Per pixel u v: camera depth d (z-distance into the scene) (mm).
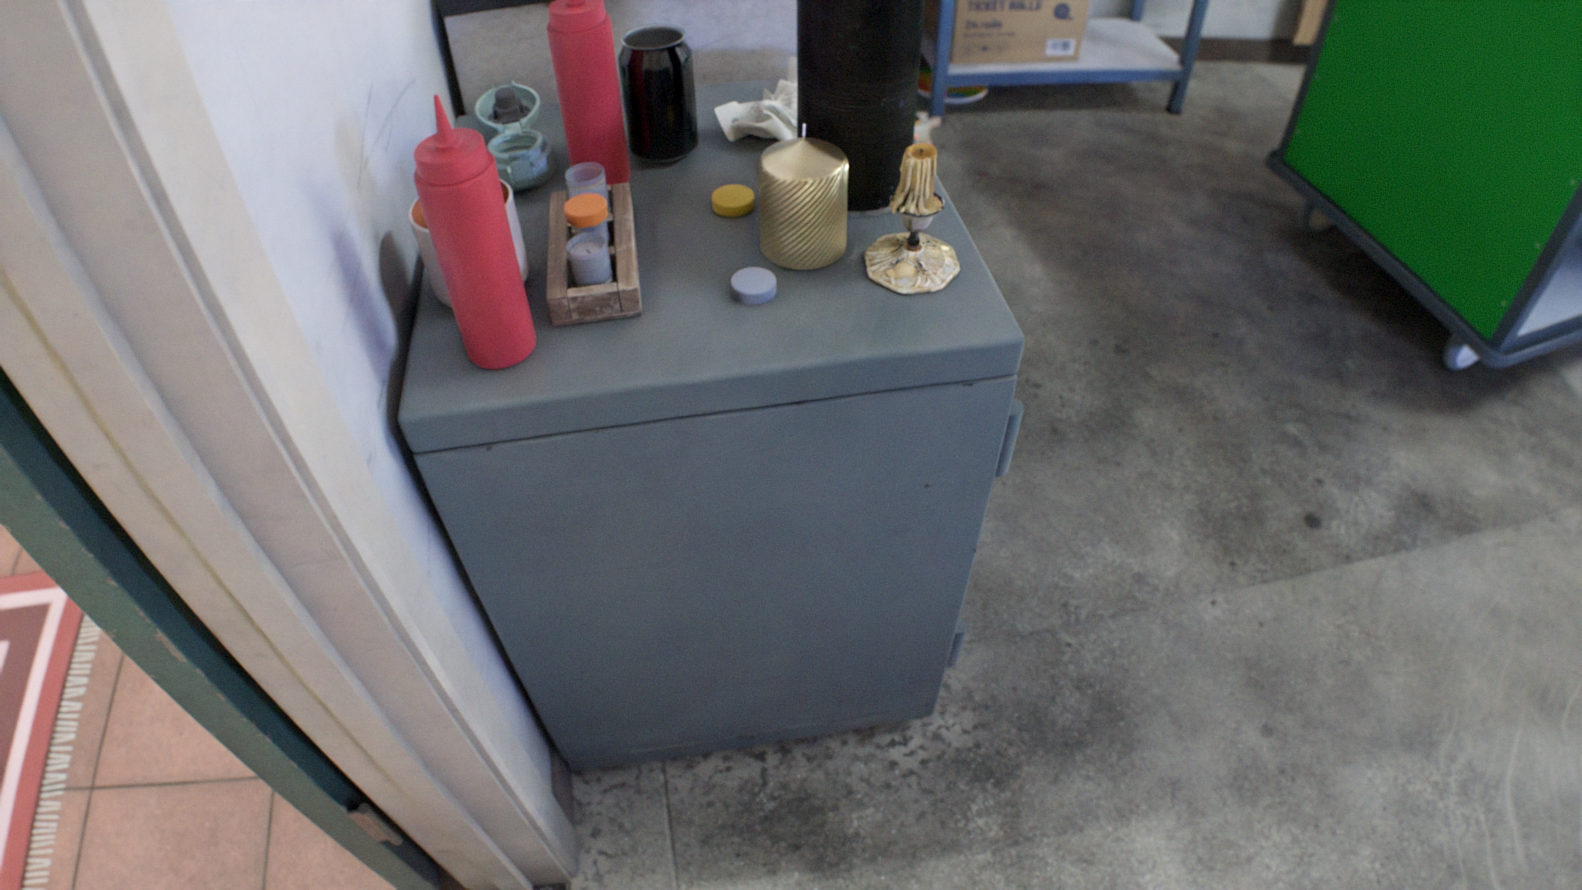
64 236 331
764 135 861
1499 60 1255
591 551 770
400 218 729
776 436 705
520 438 659
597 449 681
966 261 736
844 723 1111
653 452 694
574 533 749
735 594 856
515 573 775
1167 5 2388
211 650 611
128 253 347
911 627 961
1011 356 685
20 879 958
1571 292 1512
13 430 417
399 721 678
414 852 957
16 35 266
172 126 335
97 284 353
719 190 787
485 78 946
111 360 371
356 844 848
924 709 1124
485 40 914
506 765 792
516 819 858
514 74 950
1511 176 1305
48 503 441
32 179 308
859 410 700
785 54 994
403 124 757
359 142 631
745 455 715
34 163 305
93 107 296
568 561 775
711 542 790
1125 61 2183
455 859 923
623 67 769
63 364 379
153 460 421
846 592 887
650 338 674
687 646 910
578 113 744
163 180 333
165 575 512
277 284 442
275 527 492
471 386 642
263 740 668
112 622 522
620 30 937
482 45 917
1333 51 1598
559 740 1022
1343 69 1590
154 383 400
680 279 721
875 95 691
